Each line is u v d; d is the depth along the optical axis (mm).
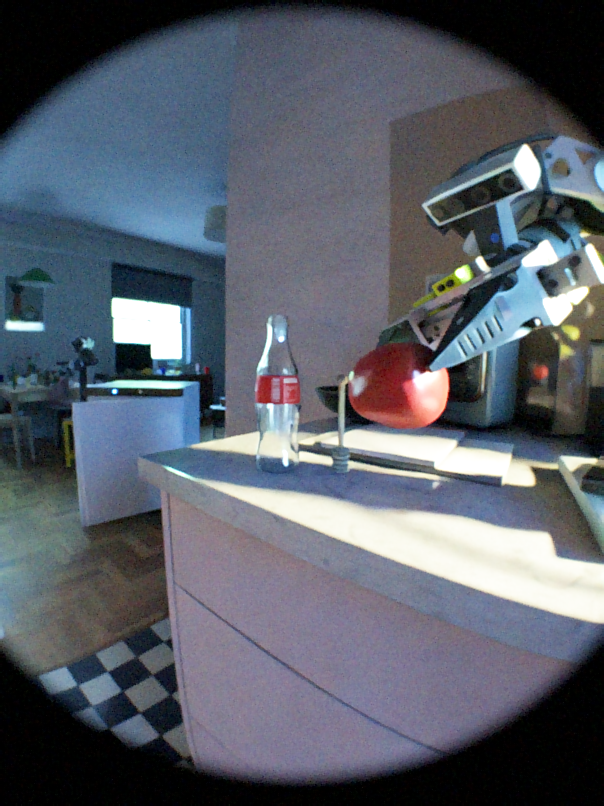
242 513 302
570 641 146
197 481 346
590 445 508
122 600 1356
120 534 1918
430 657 218
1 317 3732
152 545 1824
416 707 225
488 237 259
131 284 4955
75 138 2416
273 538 279
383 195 932
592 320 546
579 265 162
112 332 4821
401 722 233
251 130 1248
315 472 380
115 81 1841
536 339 721
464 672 203
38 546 1700
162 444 2006
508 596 169
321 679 284
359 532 246
